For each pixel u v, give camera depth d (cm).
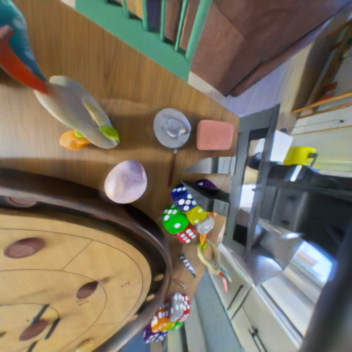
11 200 10.9
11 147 10.8
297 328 80.3
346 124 103.3
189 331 71.2
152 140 15.7
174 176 19.2
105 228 15.7
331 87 106.1
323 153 114.2
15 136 10.7
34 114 10.6
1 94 9.5
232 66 58.7
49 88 5.5
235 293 120.8
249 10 36.7
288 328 80.4
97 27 10.4
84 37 10.3
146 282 22.4
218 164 8.9
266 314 90.5
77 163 13.3
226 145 18.3
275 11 34.8
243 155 7.5
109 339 26.1
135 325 26.0
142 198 18.2
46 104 5.6
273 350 82.3
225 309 140.8
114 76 11.9
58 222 12.5
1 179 9.3
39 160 11.9
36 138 11.2
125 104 13.1
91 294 16.8
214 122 16.1
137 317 27.1
